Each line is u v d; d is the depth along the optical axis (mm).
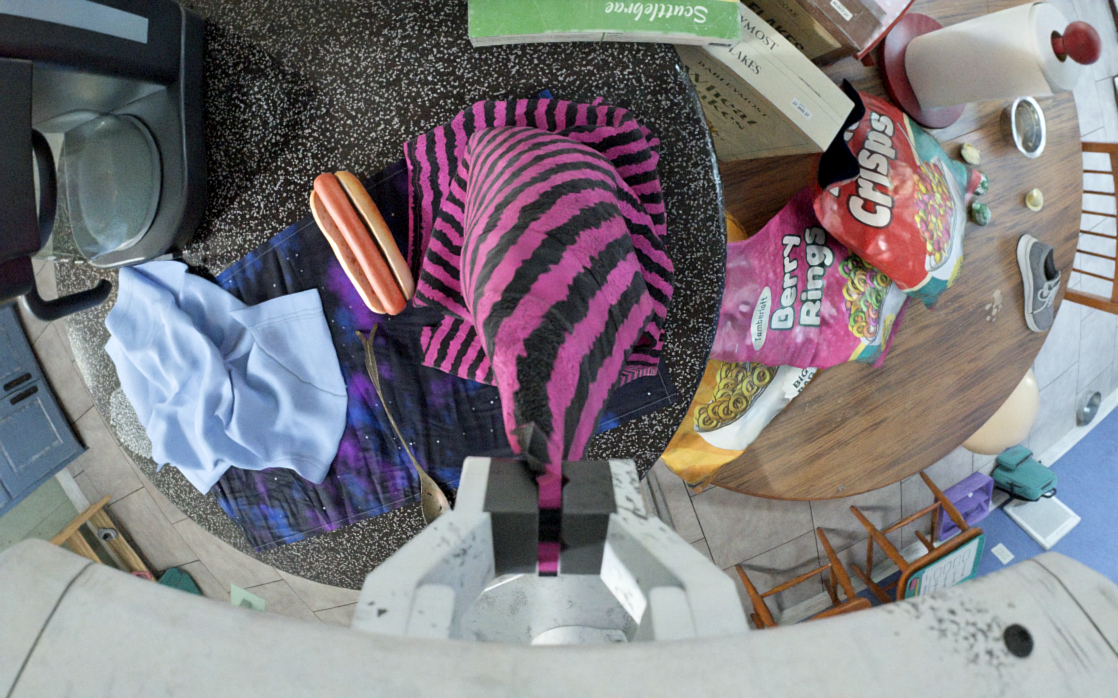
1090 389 1663
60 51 166
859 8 328
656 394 439
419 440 453
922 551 1831
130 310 395
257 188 373
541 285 134
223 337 409
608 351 147
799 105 370
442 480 467
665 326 420
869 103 603
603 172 256
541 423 97
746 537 1821
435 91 354
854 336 637
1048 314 685
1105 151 552
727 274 567
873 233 591
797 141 410
